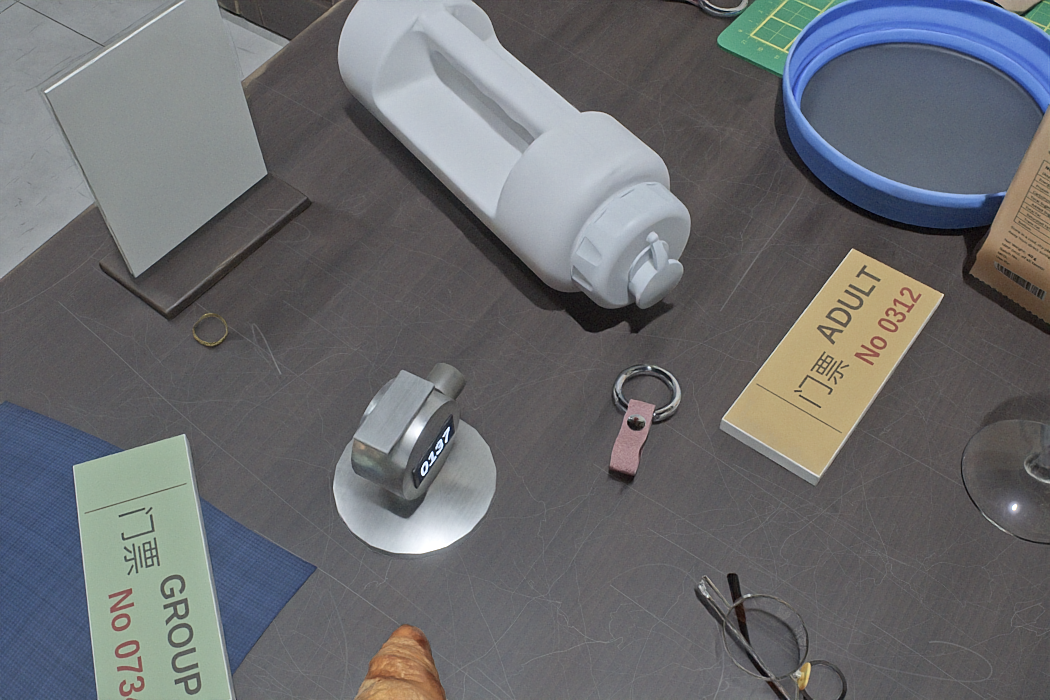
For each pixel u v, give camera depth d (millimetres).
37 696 468
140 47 512
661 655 475
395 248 614
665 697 464
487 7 738
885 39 696
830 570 497
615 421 545
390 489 479
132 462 524
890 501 517
